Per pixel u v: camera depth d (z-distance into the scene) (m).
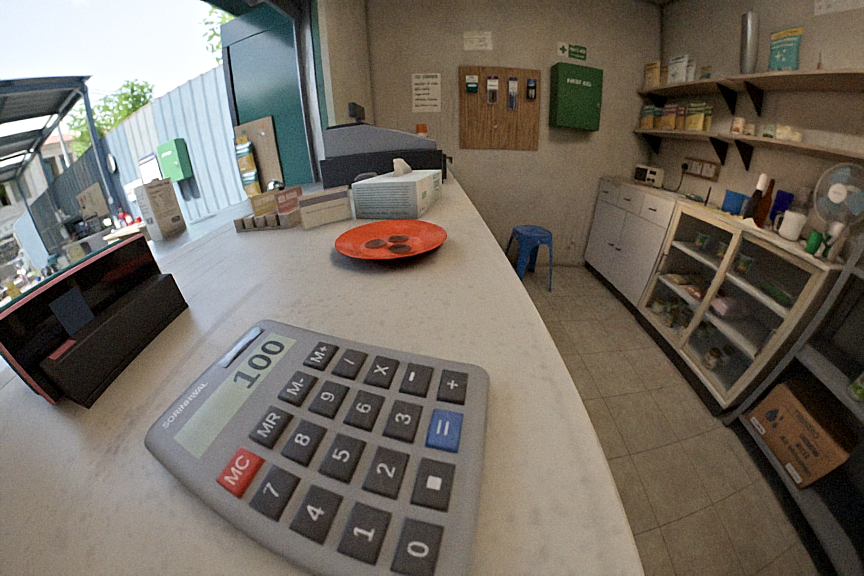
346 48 1.001
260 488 0.061
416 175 0.437
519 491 0.072
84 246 2.226
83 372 0.088
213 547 0.050
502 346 0.141
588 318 1.444
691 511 0.414
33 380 0.062
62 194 2.308
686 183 1.170
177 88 1.622
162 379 0.119
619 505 0.058
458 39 1.289
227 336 0.159
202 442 0.073
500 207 1.914
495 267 0.230
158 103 1.685
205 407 0.087
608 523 0.054
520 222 1.959
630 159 1.535
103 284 0.126
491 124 1.581
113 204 2.266
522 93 1.431
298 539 0.051
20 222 2.796
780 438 0.336
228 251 0.332
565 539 0.053
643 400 0.868
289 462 0.073
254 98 1.008
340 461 0.073
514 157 1.696
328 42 0.803
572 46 1.185
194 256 0.332
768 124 0.461
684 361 0.916
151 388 0.111
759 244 0.514
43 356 0.072
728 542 0.263
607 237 1.663
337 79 0.952
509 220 1.962
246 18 0.769
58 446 0.058
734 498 0.363
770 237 0.458
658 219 1.114
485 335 0.151
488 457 0.086
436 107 1.568
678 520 0.412
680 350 0.952
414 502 0.063
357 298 0.197
